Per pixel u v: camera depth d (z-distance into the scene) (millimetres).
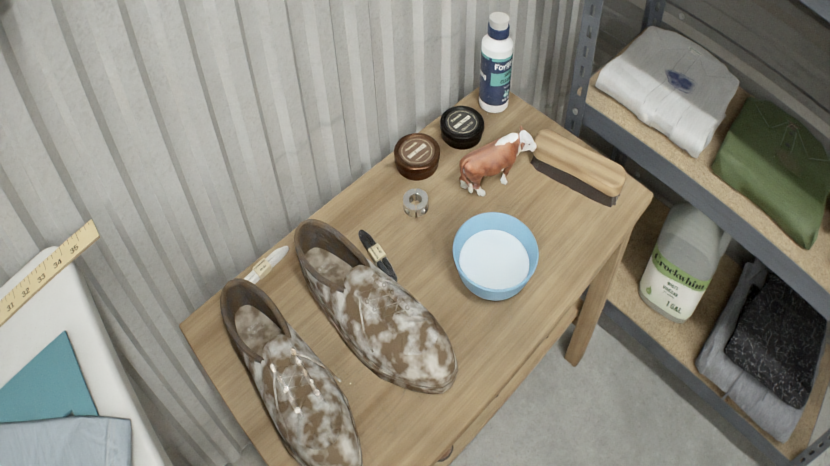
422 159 875
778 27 879
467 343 712
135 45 529
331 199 939
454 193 866
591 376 1205
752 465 1024
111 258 636
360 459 593
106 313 672
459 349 707
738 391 965
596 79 1004
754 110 893
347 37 777
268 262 784
